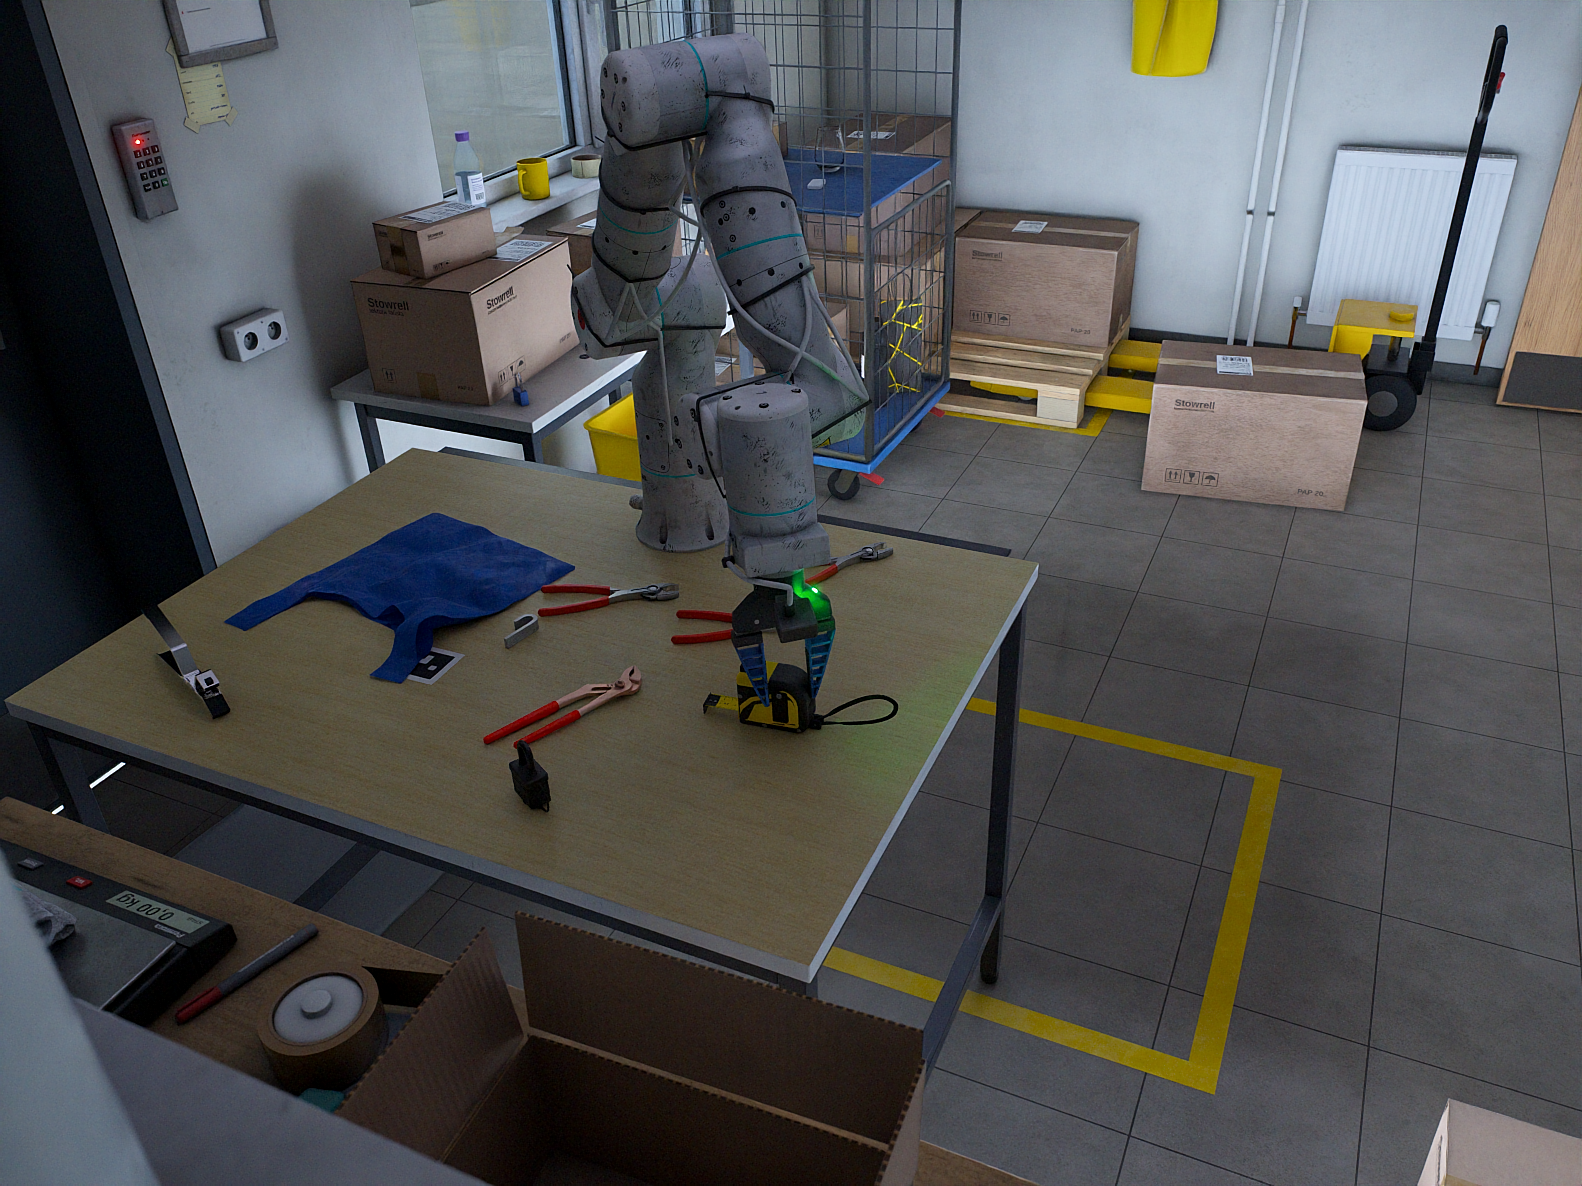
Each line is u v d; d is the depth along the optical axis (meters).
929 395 4.118
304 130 2.679
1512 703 2.933
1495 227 4.157
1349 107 4.251
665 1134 0.944
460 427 2.773
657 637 1.737
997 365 4.447
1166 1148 1.999
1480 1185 1.632
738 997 0.848
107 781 2.887
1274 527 3.681
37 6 2.121
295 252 2.721
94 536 2.752
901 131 4.498
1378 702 2.956
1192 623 3.269
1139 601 3.368
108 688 1.683
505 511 2.076
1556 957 2.294
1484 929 2.357
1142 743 2.860
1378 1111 2.041
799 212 3.479
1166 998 2.250
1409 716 2.907
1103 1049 2.162
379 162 2.892
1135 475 3.999
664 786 1.468
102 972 1.132
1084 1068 2.132
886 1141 0.852
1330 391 3.630
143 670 1.717
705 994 0.859
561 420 2.788
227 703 1.643
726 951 1.275
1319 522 3.696
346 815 1.451
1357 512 3.738
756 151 1.415
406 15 2.881
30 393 2.557
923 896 2.484
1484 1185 1.633
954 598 1.794
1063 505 3.846
